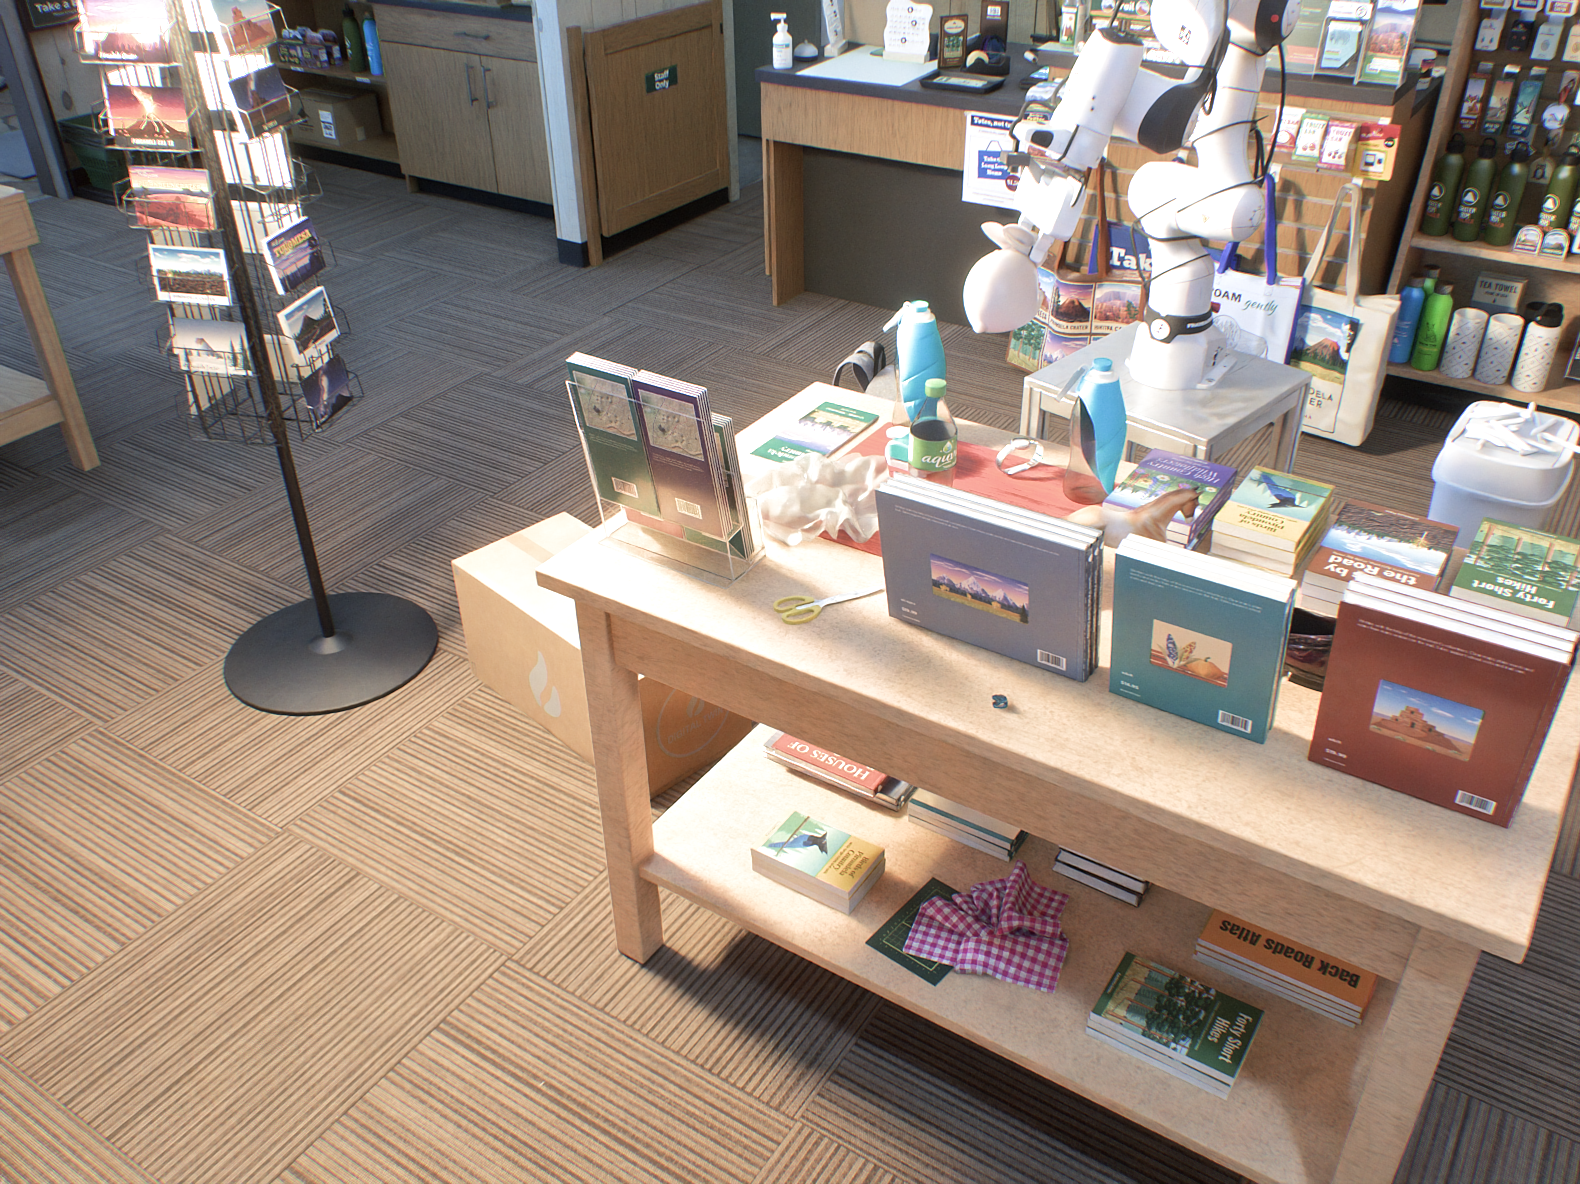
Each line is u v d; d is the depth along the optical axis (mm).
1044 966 2030
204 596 3342
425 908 2456
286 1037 2221
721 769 2429
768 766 2434
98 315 4936
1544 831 1444
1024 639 1679
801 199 4834
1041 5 5818
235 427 4138
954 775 1709
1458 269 4219
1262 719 1541
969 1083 2127
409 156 6006
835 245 4858
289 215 2588
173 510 3709
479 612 2892
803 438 2238
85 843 2612
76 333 4794
